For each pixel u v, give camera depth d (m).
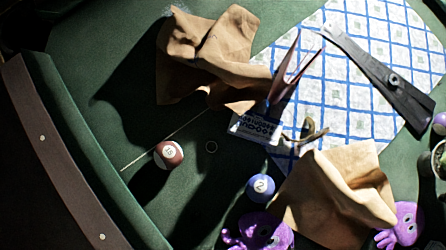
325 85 0.629
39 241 1.091
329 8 0.694
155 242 0.461
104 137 0.552
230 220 0.525
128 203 0.480
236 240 0.504
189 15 0.651
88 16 0.633
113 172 0.496
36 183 1.185
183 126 0.576
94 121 0.560
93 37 0.618
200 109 0.591
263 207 0.539
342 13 0.693
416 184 0.576
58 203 1.170
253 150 0.574
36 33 0.683
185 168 0.550
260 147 0.577
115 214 0.467
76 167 0.485
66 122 0.512
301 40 0.658
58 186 0.468
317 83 0.629
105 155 0.510
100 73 0.593
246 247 0.500
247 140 0.580
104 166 0.496
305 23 0.674
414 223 0.529
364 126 0.607
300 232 0.523
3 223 1.086
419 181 0.579
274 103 0.593
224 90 0.600
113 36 0.623
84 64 0.596
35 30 0.672
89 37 0.617
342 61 0.652
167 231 0.506
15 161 1.202
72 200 0.464
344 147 0.586
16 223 1.100
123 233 0.459
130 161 0.543
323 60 0.648
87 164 0.491
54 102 0.521
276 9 0.683
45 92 0.524
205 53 0.545
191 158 0.558
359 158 0.564
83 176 0.482
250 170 0.561
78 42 0.610
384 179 0.560
